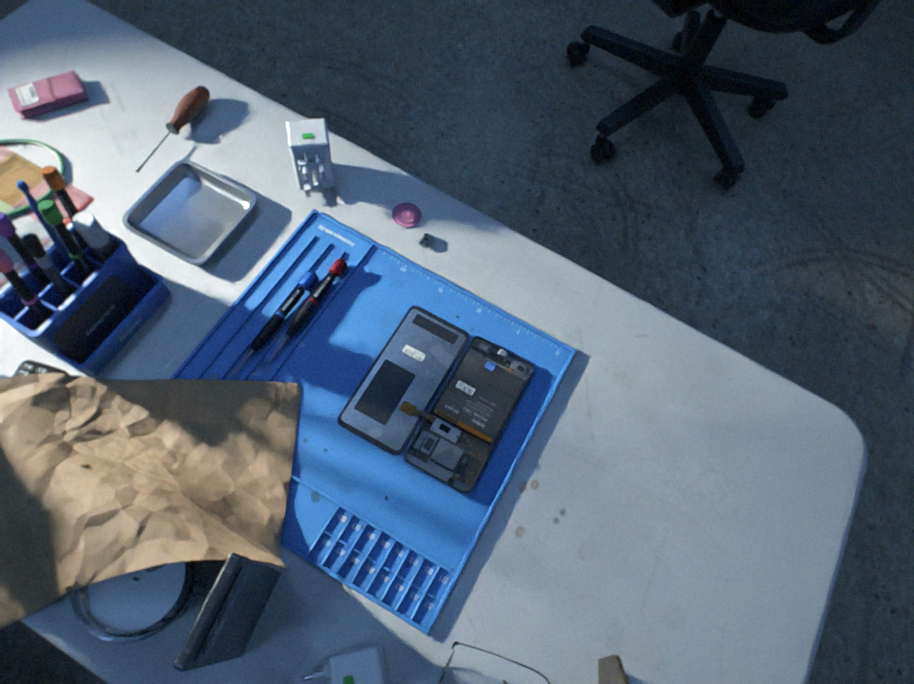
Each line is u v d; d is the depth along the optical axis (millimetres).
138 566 450
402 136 1585
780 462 660
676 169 1643
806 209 1637
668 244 1537
